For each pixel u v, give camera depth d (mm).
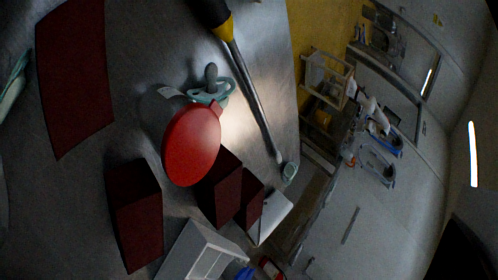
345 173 2456
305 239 2318
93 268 167
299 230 2079
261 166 397
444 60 1013
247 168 355
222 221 263
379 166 2268
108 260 184
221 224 265
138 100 143
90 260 159
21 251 64
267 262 2351
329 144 2667
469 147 828
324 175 2567
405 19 1415
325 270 2201
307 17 1639
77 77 59
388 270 1835
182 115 107
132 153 162
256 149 348
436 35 910
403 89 2389
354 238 2167
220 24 144
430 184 1776
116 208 121
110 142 137
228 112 246
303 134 2757
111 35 92
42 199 87
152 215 155
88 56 60
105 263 182
